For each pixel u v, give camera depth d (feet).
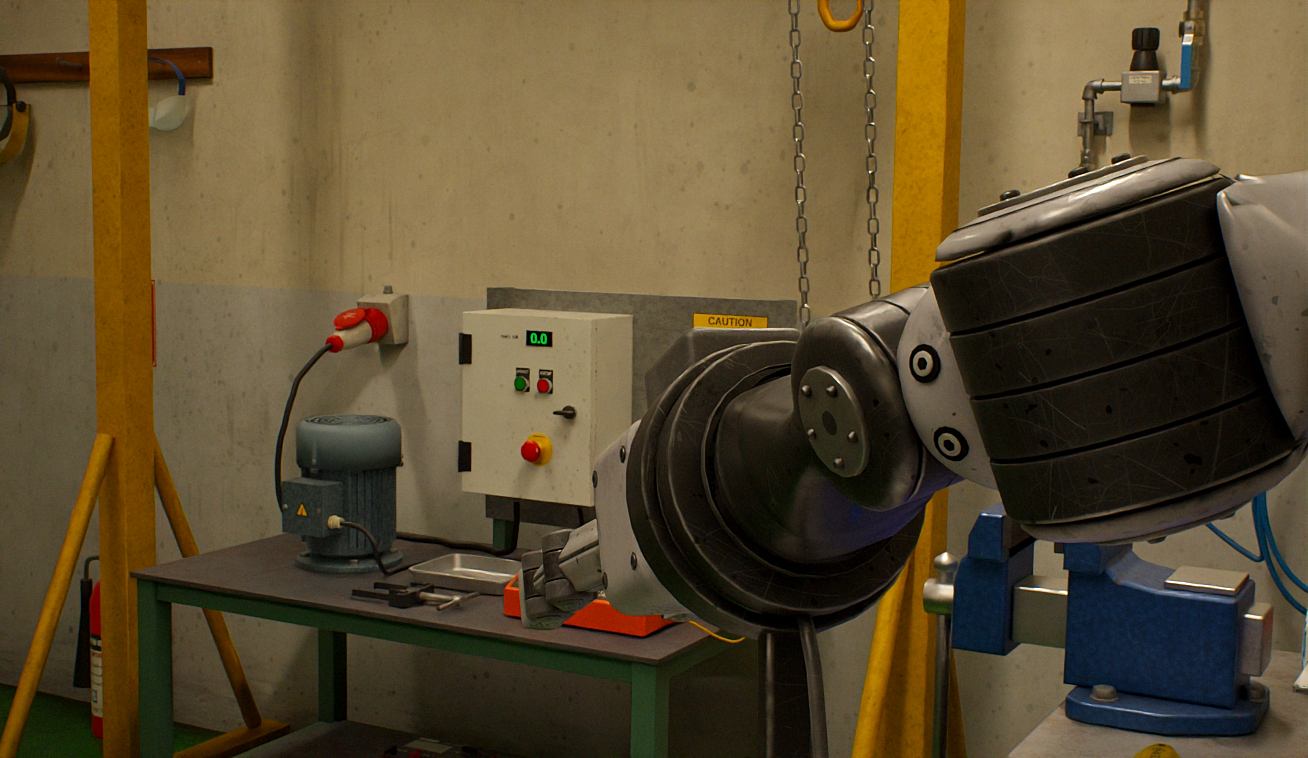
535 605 1.551
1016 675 9.866
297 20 12.040
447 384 11.678
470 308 11.528
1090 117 9.207
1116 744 4.363
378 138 11.782
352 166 11.914
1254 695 4.567
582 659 8.451
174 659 13.189
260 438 12.555
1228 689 4.477
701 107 10.540
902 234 8.211
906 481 0.959
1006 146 9.620
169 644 9.976
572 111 10.998
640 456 1.227
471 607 9.154
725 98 10.454
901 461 0.951
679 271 10.717
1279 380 0.792
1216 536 9.242
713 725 10.886
